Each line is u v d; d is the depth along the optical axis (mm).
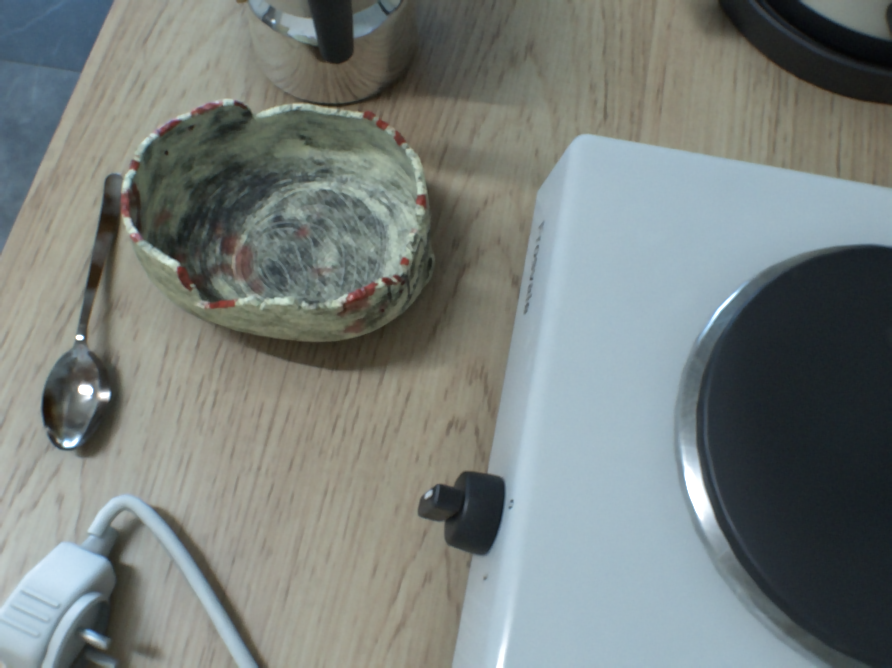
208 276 389
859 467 296
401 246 400
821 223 348
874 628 276
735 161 360
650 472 308
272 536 359
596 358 325
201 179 402
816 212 350
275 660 341
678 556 297
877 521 289
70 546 337
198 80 448
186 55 455
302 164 411
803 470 296
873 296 321
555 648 285
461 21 465
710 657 284
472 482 318
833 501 291
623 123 440
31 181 1470
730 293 335
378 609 349
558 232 349
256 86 447
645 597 292
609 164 357
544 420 315
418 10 467
